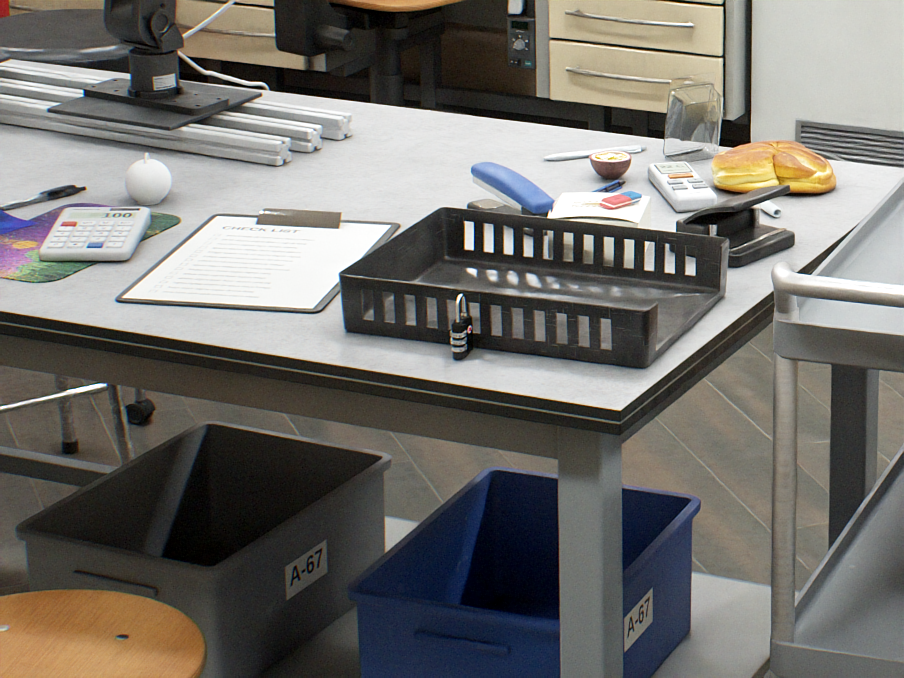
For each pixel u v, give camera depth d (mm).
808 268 3036
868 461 3445
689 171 3300
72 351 2873
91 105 3485
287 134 3425
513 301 2710
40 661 2668
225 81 6325
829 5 5494
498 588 3474
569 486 2677
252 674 3240
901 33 5453
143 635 2724
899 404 4801
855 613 2844
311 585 3338
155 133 3427
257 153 3370
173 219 3136
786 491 2681
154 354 2769
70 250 2978
